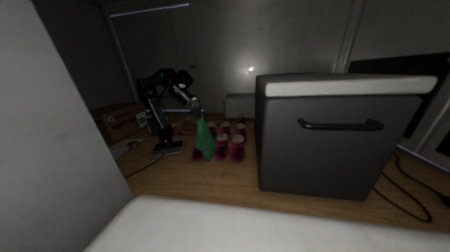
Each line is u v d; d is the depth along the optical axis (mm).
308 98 359
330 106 350
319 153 413
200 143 732
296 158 435
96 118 916
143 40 1429
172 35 1364
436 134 588
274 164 460
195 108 669
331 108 352
